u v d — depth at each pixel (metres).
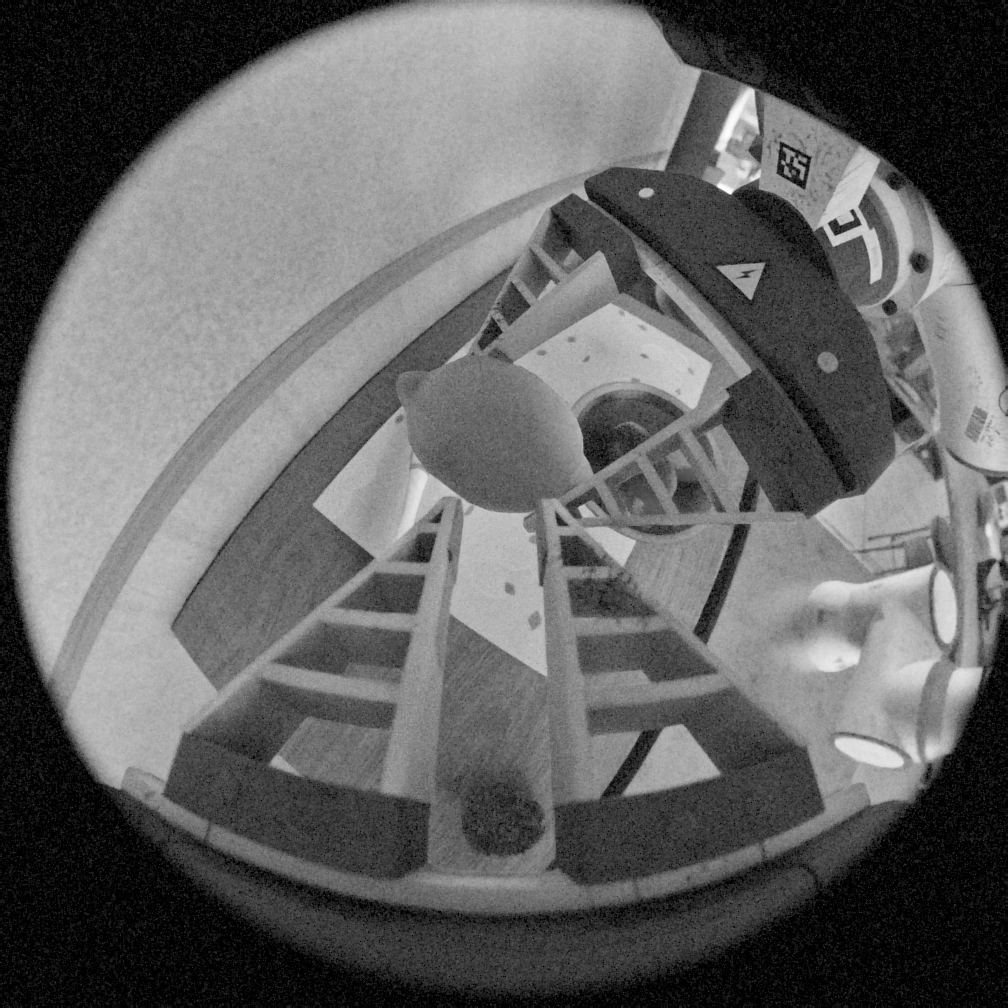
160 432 0.168
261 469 0.288
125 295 0.099
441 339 0.395
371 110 0.144
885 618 0.268
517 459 0.099
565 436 0.105
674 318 0.673
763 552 0.445
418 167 0.219
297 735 0.226
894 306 0.067
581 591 0.073
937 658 0.190
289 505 0.302
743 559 0.438
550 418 0.101
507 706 0.260
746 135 4.869
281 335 0.227
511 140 0.273
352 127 0.146
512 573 0.300
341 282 0.247
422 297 0.356
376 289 0.286
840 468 0.067
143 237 0.090
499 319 0.121
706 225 0.079
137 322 0.116
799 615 0.413
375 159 0.182
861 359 0.058
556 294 0.108
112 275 0.086
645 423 0.334
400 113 0.162
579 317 0.124
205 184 0.101
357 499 0.309
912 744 0.149
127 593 0.179
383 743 0.236
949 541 0.863
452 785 0.228
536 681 0.270
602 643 0.061
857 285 0.061
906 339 1.561
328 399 0.325
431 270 0.337
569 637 0.057
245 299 0.179
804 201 0.052
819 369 0.064
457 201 0.290
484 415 0.095
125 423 0.138
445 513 0.087
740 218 0.073
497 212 0.353
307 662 0.056
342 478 0.315
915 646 0.211
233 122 0.085
